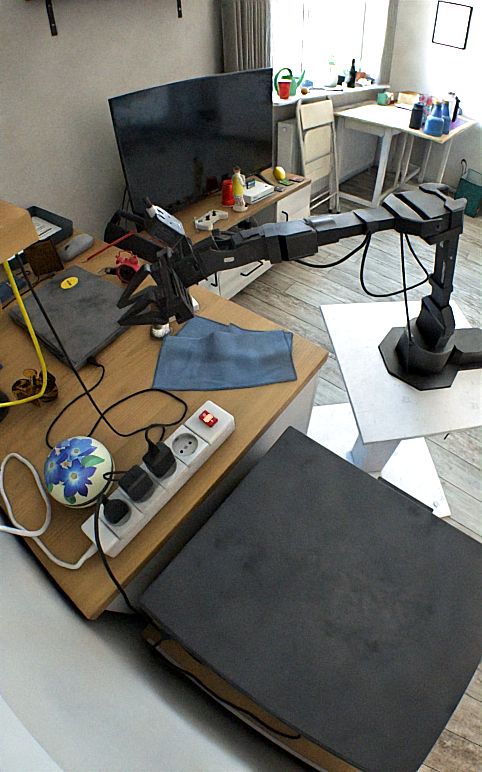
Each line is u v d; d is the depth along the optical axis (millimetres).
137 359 681
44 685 208
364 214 508
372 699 336
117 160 1287
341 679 355
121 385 643
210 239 487
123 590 437
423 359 782
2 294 812
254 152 1605
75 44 855
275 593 424
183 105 1149
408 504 492
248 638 390
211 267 489
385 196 2534
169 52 1139
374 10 2002
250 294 1946
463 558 438
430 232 499
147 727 263
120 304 539
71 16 772
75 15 779
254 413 605
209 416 546
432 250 2267
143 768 189
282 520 485
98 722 214
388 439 724
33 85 847
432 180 3016
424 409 767
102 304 751
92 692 256
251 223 1856
